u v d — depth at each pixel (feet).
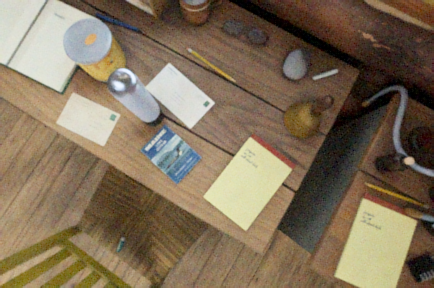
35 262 4.648
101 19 2.558
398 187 2.210
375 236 2.134
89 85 2.473
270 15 2.764
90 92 2.464
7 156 4.895
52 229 4.721
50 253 4.668
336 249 2.149
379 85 2.729
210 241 4.686
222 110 2.436
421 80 2.252
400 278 2.118
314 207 2.878
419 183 2.214
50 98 2.458
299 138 2.400
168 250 3.260
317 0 2.151
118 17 2.562
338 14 2.152
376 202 2.167
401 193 2.213
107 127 2.416
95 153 2.390
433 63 2.093
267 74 2.480
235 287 4.584
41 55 2.467
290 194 2.336
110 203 3.340
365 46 2.242
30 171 4.858
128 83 1.619
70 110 2.438
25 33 2.513
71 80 2.480
